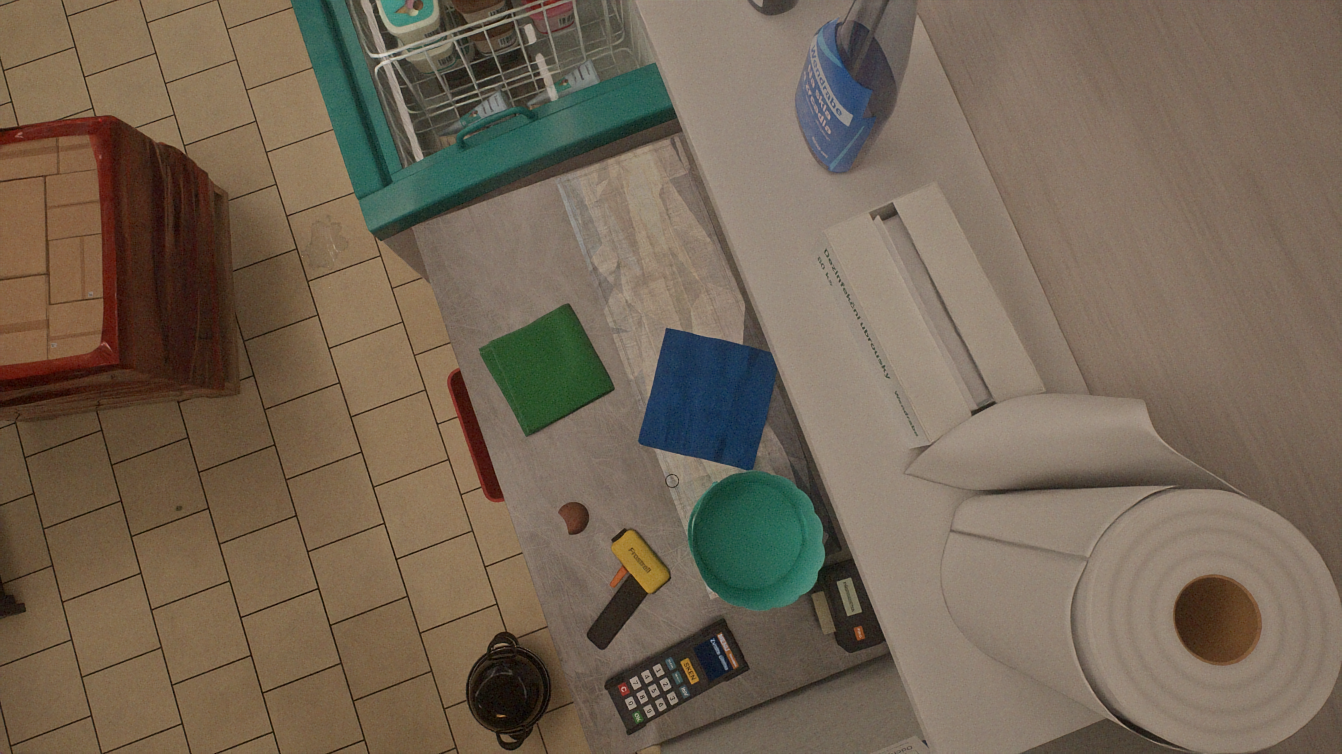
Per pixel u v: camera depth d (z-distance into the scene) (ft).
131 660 6.356
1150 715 1.259
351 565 6.463
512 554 6.477
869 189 2.104
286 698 6.317
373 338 6.728
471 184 3.934
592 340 3.785
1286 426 1.453
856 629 3.384
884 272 1.902
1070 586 1.321
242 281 6.797
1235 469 1.622
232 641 6.378
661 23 2.170
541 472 3.696
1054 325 2.053
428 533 6.500
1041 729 1.913
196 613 6.408
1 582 6.418
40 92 7.037
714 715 3.546
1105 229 1.747
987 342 1.879
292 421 6.628
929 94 2.142
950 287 1.897
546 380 3.728
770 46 2.161
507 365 3.724
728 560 3.631
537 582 3.626
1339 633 1.277
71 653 6.363
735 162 2.114
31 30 7.120
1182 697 1.263
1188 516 1.303
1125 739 2.139
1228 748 1.252
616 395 3.748
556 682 6.337
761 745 3.130
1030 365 1.871
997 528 1.703
